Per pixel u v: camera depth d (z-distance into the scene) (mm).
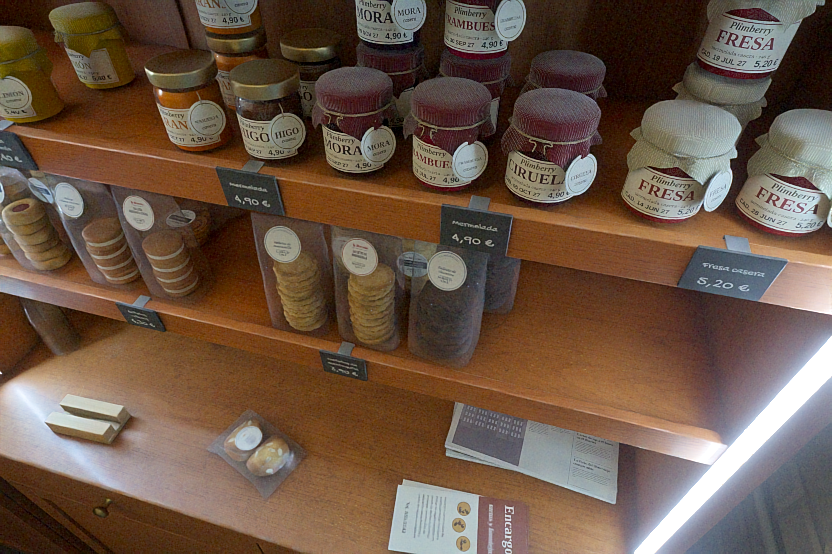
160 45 755
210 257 780
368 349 648
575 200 461
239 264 768
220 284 736
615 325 677
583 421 571
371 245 549
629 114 588
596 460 857
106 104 607
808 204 388
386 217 448
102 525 1165
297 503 818
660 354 642
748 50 416
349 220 463
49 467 865
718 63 434
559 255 423
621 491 832
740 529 1024
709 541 1141
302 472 856
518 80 646
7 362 1004
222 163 471
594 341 657
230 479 847
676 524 636
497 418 915
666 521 652
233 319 660
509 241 428
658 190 408
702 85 450
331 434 907
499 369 625
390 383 631
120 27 616
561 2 575
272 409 945
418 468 861
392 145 459
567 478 833
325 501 820
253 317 689
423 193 434
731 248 378
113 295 692
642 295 719
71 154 509
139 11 732
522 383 610
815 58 534
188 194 501
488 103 418
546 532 786
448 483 842
